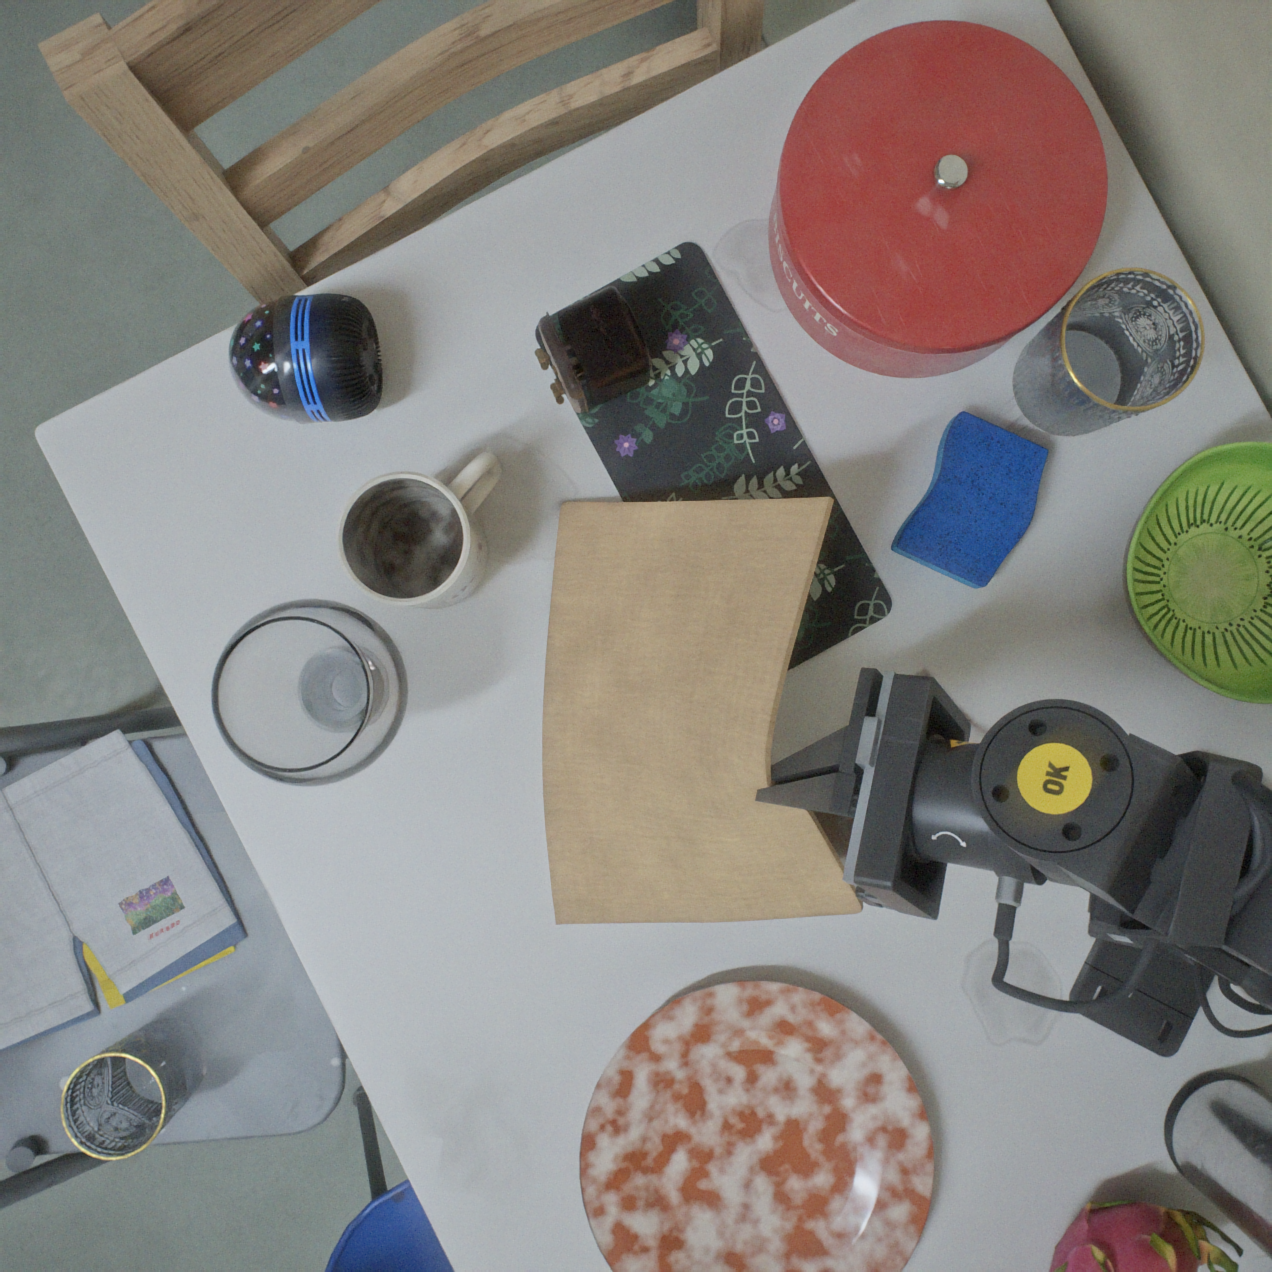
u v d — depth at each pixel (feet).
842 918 2.553
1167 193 2.633
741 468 2.574
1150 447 2.587
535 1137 2.538
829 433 2.589
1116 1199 2.532
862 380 2.593
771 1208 2.516
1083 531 2.581
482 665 2.573
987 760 1.447
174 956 3.417
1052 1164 2.535
